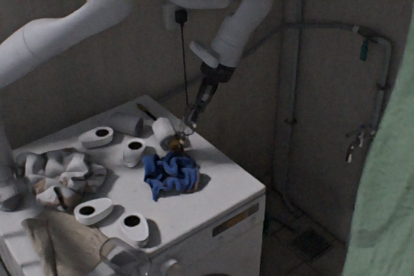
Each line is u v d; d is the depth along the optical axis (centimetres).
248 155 233.6
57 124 163.5
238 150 227.4
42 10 142.0
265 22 199.5
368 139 184.4
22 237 121.0
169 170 133.5
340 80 192.9
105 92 169.3
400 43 164.5
